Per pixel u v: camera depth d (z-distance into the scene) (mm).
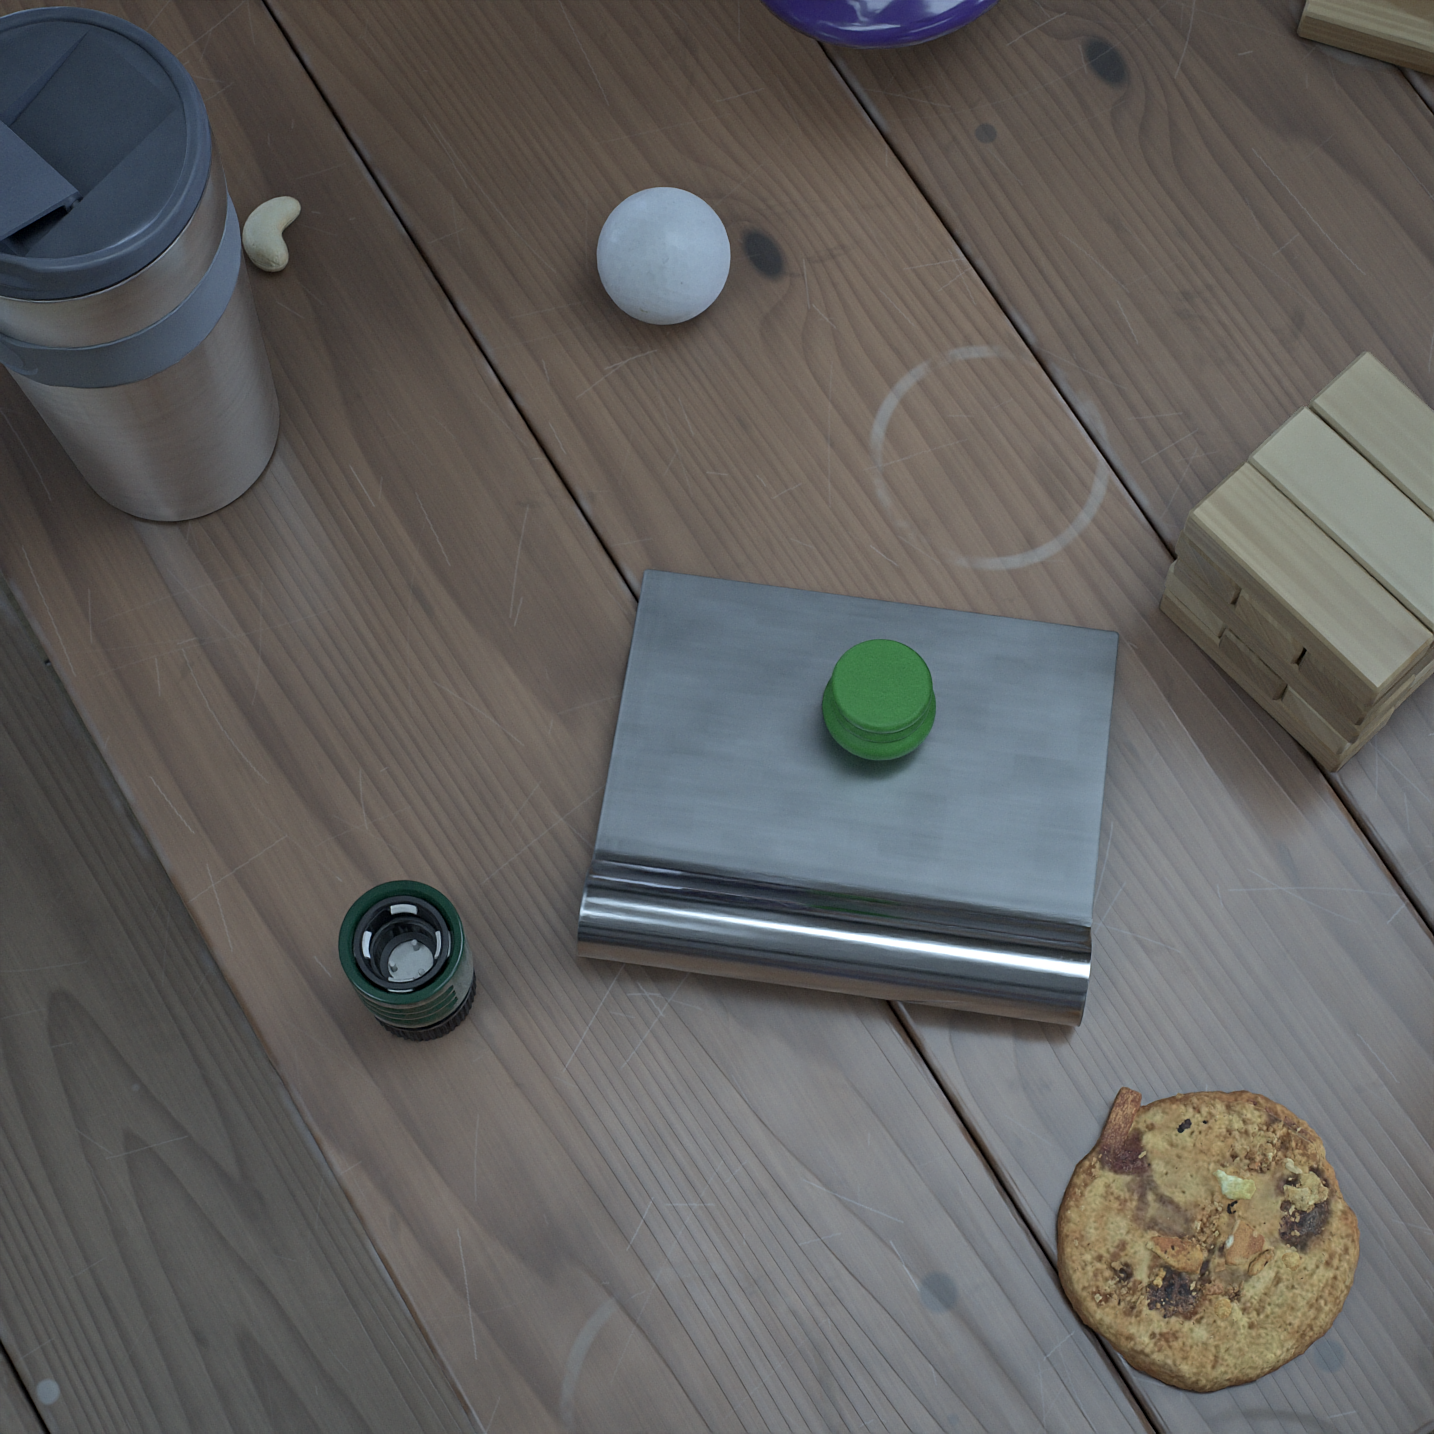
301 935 900
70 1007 1202
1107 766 915
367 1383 1153
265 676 927
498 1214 873
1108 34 996
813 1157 877
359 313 966
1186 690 922
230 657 929
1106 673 921
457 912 845
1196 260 969
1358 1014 889
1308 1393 854
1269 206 975
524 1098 884
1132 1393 860
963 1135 879
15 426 955
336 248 974
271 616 933
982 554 937
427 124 988
